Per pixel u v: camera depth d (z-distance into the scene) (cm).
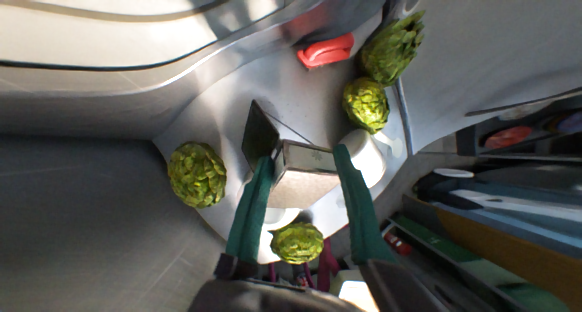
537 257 124.4
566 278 125.6
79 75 12.0
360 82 20.8
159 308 15.2
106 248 14.3
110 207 15.4
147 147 21.5
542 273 131.8
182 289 16.5
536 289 126.5
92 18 10.4
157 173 20.6
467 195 157.9
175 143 23.0
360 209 6.1
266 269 146.8
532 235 244.8
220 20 11.9
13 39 11.2
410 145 36.8
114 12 10.3
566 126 101.8
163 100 14.7
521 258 131.3
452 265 135.8
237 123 25.5
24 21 10.6
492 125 98.1
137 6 10.2
